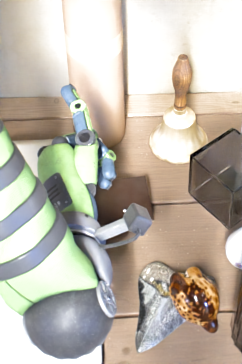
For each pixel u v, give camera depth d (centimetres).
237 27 111.4
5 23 107.1
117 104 105.8
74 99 85.7
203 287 88.7
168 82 117.5
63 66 113.4
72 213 76.2
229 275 96.4
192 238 100.0
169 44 112.4
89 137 82.7
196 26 110.6
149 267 94.6
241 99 118.6
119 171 107.3
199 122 114.7
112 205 98.4
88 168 80.6
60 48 111.0
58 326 66.2
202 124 114.5
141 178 101.8
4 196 61.6
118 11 95.9
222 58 115.2
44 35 109.1
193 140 108.9
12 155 62.8
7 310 88.1
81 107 85.0
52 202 78.7
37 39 109.5
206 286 89.0
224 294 94.5
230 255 95.0
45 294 66.4
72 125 112.9
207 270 96.8
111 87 102.7
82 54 97.8
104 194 99.6
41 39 109.6
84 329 66.7
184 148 108.4
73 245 67.1
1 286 64.7
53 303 66.7
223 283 95.6
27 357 84.2
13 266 63.1
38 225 63.7
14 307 67.0
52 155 81.1
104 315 68.1
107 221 96.6
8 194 61.9
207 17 109.6
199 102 117.6
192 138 108.6
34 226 63.4
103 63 99.1
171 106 109.3
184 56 100.9
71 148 82.0
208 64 115.8
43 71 113.7
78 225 74.8
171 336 90.2
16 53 110.9
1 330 86.3
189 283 89.0
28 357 84.2
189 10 108.5
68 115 114.2
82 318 66.6
